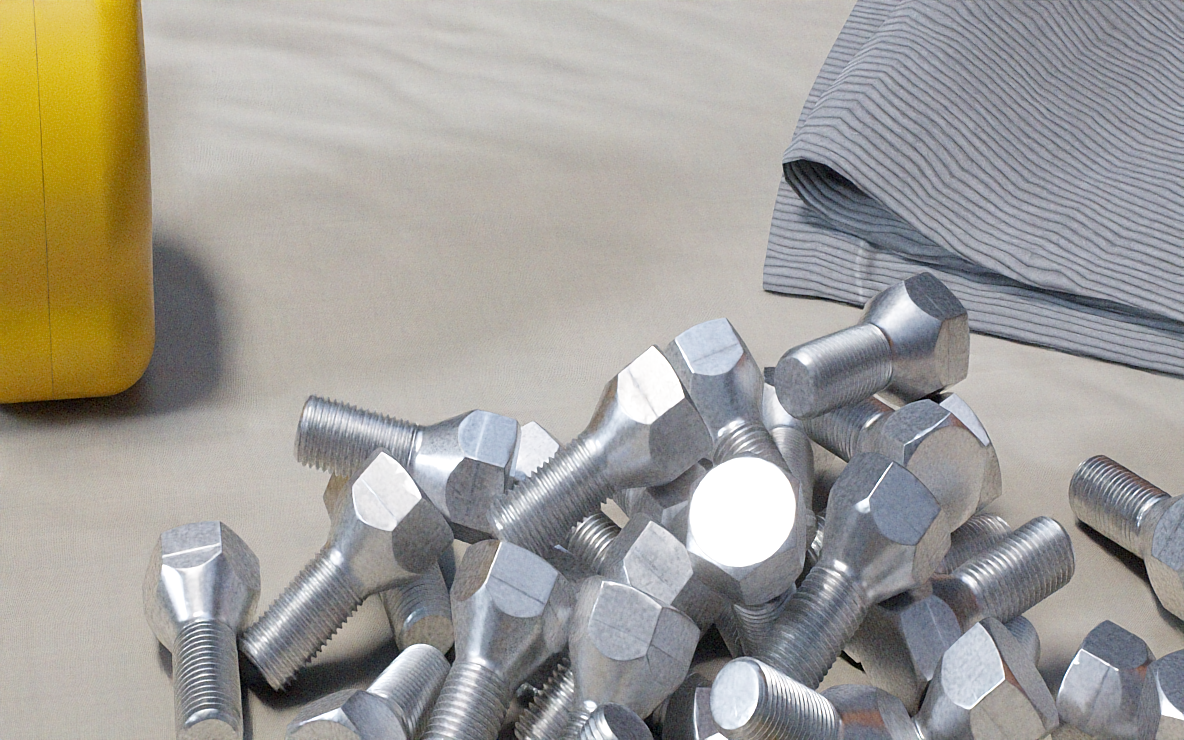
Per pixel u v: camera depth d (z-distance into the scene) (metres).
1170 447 0.647
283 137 0.741
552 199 0.721
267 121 0.747
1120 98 0.739
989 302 0.683
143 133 0.622
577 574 0.572
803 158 0.698
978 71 0.726
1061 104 0.730
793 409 0.589
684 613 0.552
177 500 0.623
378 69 0.769
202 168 0.728
